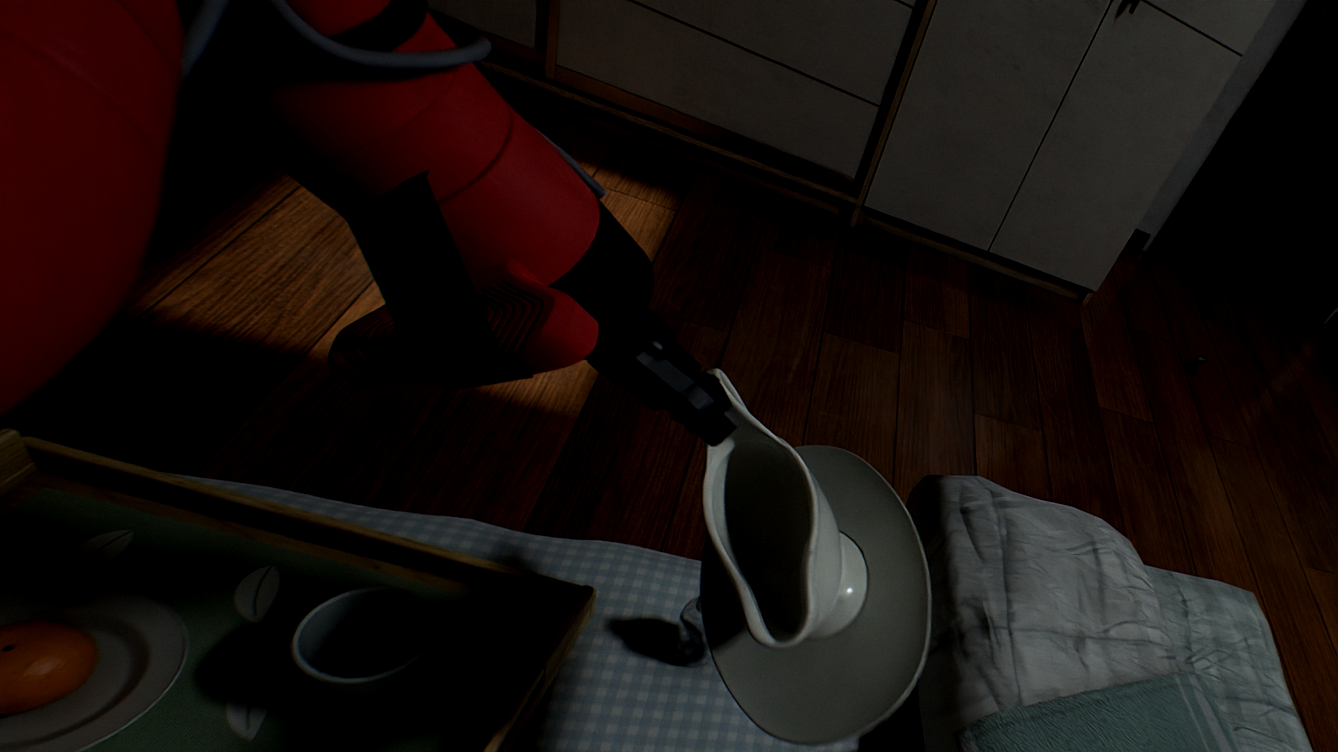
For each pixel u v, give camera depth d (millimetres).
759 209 2181
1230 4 2025
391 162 255
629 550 794
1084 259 2524
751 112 2079
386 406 1304
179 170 1420
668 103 2037
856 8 1934
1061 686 754
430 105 255
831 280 2115
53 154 134
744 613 430
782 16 1926
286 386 1250
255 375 1239
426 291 274
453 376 289
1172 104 2195
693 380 391
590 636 709
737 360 1751
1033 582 818
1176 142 2278
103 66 147
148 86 157
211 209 1398
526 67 1955
